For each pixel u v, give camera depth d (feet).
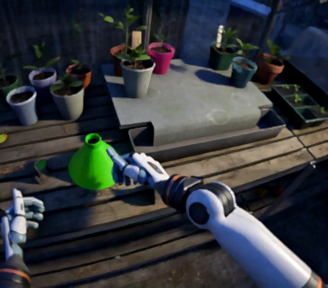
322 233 4.466
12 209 1.267
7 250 1.071
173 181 1.286
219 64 2.800
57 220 1.596
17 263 1.030
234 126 2.382
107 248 3.038
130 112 2.124
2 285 0.896
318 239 4.362
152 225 3.347
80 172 1.790
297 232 4.452
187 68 2.817
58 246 2.956
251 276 0.977
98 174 1.784
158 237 3.230
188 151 2.057
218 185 1.183
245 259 0.978
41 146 2.040
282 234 4.411
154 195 1.725
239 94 2.557
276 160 2.243
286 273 0.879
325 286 0.867
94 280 3.531
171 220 3.433
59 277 2.678
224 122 2.276
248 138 2.258
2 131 2.107
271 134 2.378
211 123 2.223
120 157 1.486
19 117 2.088
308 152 2.387
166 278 3.690
